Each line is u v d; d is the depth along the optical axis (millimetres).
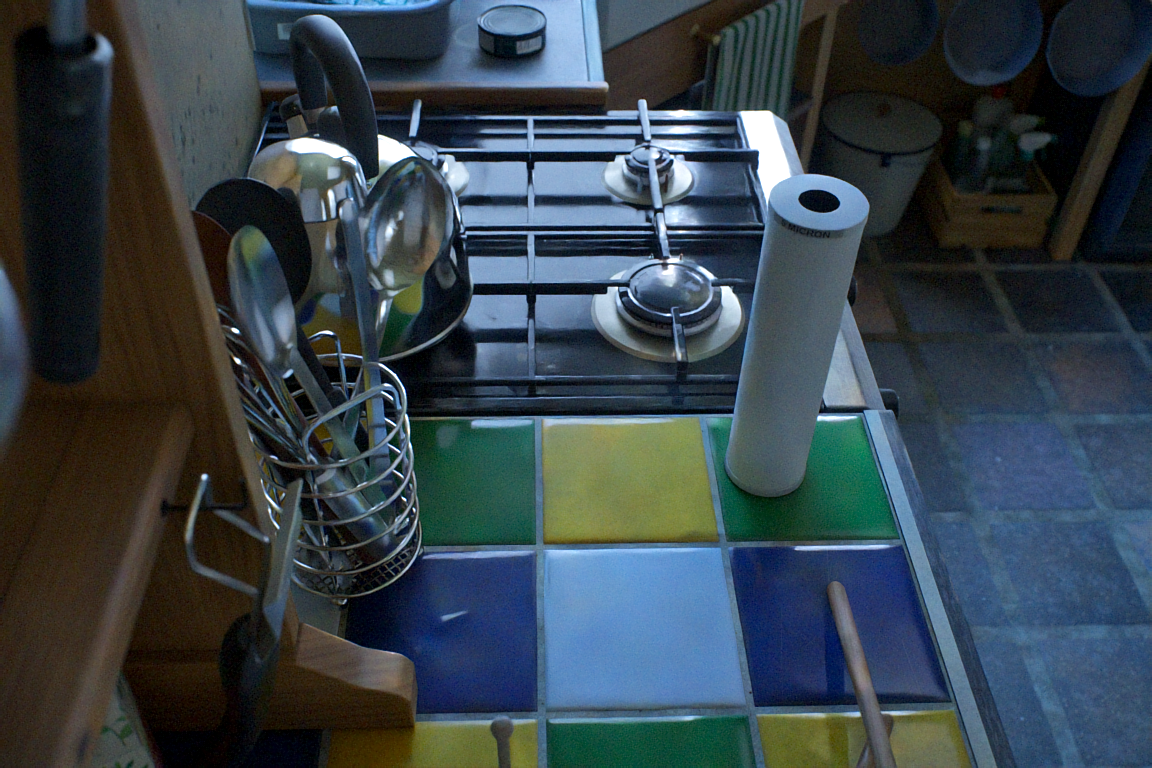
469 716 698
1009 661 1811
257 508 557
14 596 419
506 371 946
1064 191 2741
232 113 1122
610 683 716
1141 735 1715
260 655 506
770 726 696
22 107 322
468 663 725
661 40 1737
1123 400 2283
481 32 1313
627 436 882
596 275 1048
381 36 1282
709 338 977
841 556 797
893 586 778
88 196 345
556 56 1326
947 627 753
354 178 657
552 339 978
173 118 937
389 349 890
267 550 510
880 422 899
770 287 715
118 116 401
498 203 1135
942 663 734
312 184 638
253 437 702
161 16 909
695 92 2166
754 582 778
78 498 456
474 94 1262
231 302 542
